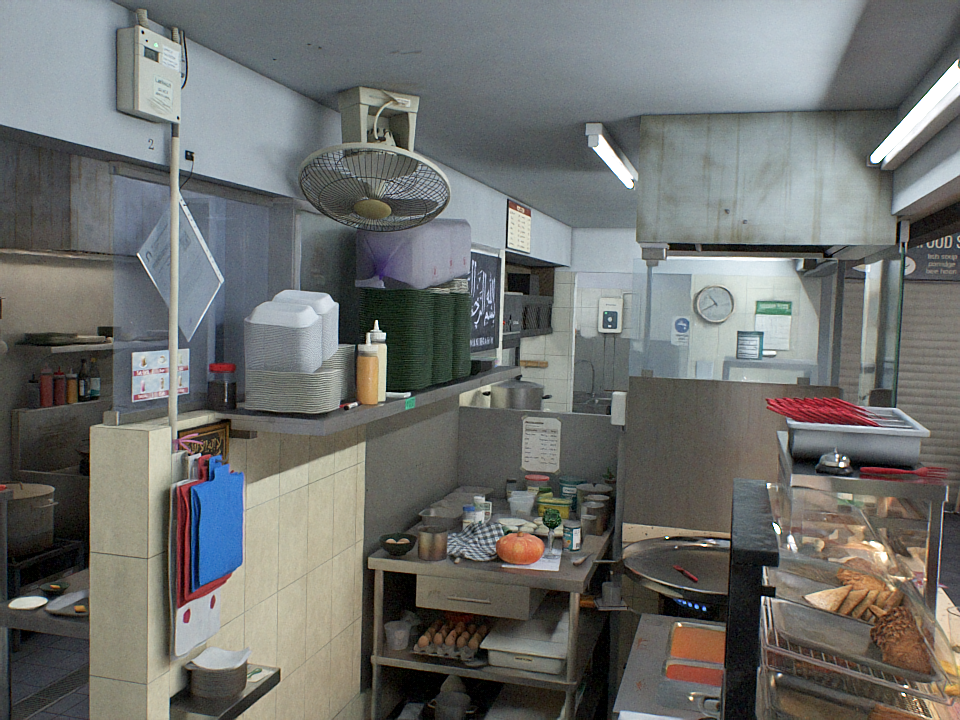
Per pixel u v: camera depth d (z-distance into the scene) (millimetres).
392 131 2872
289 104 2749
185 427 2304
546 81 2554
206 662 2364
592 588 4432
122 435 2113
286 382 2390
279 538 2822
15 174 4345
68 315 5642
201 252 2362
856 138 2796
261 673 2504
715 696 2067
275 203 2819
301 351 2392
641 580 3208
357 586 3447
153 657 2154
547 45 2195
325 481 3126
